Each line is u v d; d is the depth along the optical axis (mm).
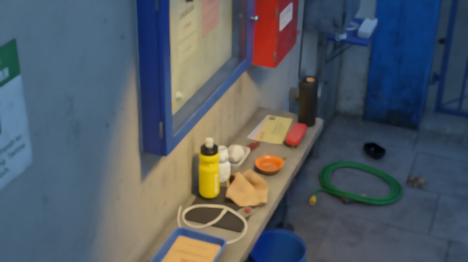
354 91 4826
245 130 3063
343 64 4773
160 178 2367
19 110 1578
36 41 1592
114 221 2111
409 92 4669
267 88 3324
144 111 2122
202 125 2635
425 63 4547
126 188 2145
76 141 1828
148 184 2287
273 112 3207
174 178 2479
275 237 3394
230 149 2824
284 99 3641
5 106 1529
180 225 2477
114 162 2043
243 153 2818
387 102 4757
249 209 2561
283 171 2791
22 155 1618
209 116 2686
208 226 2482
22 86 1574
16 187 1622
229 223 2491
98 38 1836
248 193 2645
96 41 1830
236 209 2562
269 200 2622
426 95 4935
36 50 1598
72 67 1748
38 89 1632
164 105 2085
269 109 3231
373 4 4524
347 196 4017
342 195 4031
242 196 2630
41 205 1732
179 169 2506
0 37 1474
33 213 1706
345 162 4381
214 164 2547
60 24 1666
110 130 1986
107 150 1991
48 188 1747
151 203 2336
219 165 2679
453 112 4786
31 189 1680
